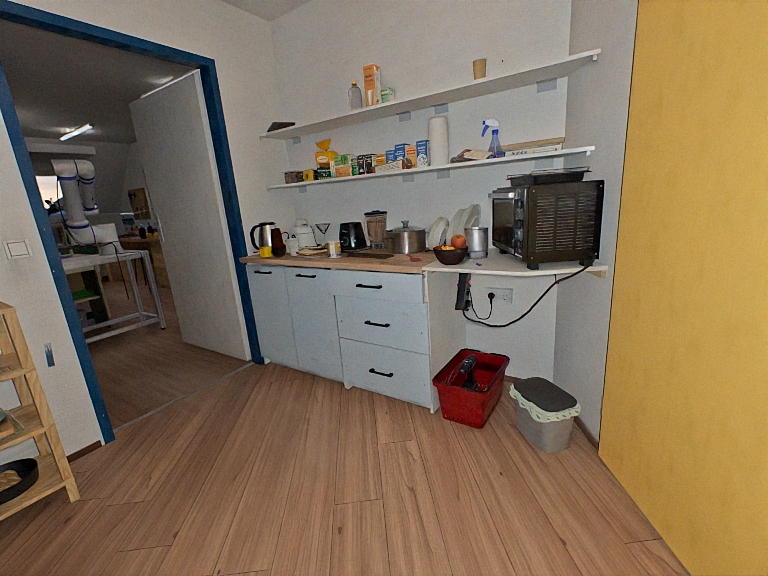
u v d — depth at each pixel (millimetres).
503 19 1724
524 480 1433
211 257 2649
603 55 1354
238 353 2775
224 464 1654
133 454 1773
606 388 1430
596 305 1513
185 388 2397
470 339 2250
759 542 826
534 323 2003
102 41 1765
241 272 2508
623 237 1261
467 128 1942
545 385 1660
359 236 2343
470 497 1374
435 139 1936
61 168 2891
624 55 1233
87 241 3233
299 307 2268
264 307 2474
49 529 1377
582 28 1489
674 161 1009
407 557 1165
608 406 1424
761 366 796
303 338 2322
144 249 6600
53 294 1655
